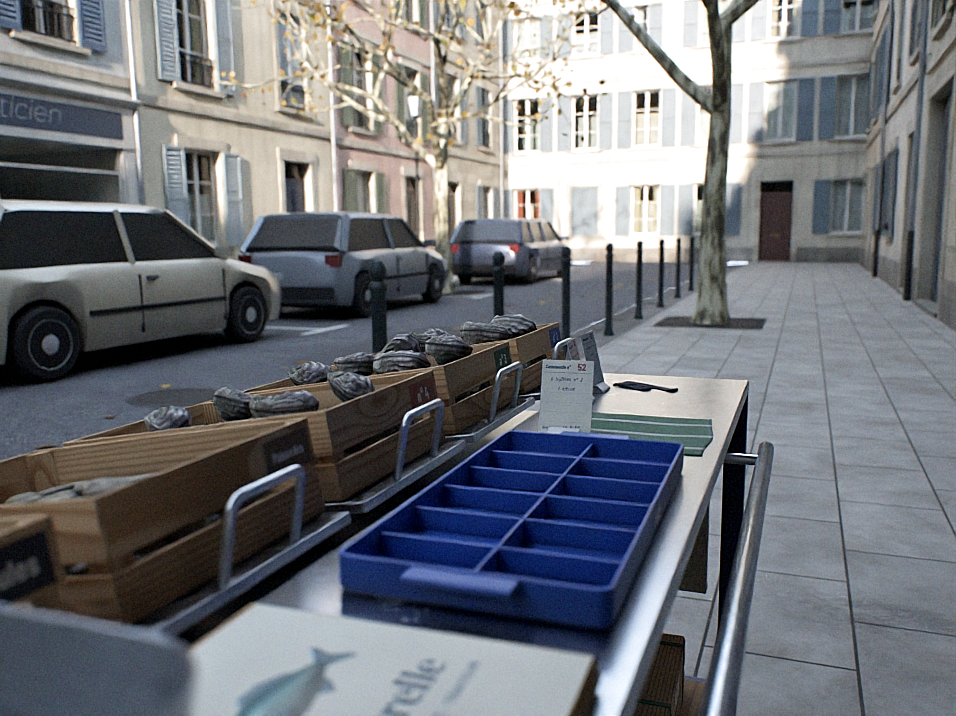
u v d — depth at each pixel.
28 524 0.542
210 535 0.695
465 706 0.477
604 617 0.605
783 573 2.833
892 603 2.597
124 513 0.615
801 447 4.457
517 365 1.291
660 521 0.839
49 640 0.321
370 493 0.906
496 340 1.534
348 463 0.904
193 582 0.670
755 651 2.313
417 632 0.566
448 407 1.168
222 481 0.717
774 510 3.467
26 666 0.325
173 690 0.297
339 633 0.566
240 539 0.728
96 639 0.313
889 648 2.320
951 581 2.753
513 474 0.933
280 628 0.574
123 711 0.309
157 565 0.638
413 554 0.736
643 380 1.626
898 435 4.689
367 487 0.967
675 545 0.775
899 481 3.841
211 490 0.703
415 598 0.656
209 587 0.672
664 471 0.948
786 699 2.075
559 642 0.595
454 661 0.527
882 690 2.110
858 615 2.520
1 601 0.517
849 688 2.121
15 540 0.532
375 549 0.738
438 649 0.542
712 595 2.669
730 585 0.832
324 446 0.882
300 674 0.514
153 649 0.304
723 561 1.647
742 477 1.610
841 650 2.313
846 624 2.464
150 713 0.303
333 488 0.886
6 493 0.939
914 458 4.220
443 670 0.516
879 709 2.028
